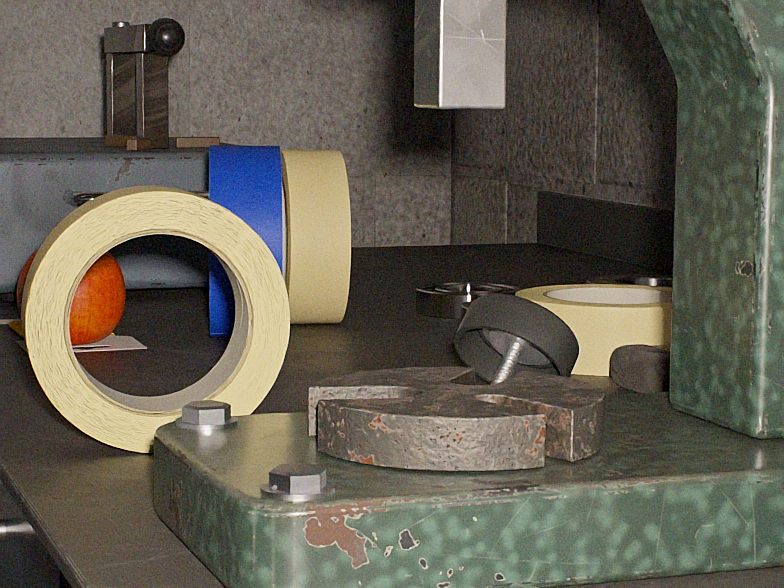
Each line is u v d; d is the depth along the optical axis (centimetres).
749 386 65.7
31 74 186.2
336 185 115.8
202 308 127.9
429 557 57.3
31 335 77.6
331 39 196.3
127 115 147.6
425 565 57.3
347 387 65.7
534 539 58.4
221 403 68.2
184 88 191.9
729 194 66.6
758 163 64.7
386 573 56.9
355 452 61.4
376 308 128.7
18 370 101.1
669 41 68.7
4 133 186.0
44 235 128.5
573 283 145.0
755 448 64.6
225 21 192.3
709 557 60.7
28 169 127.6
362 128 198.7
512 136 187.0
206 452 63.2
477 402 62.7
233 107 193.6
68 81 187.5
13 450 80.0
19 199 127.7
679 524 60.1
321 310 117.4
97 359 105.1
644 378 93.8
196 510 61.5
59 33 186.7
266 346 80.0
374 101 198.7
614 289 109.6
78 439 82.5
